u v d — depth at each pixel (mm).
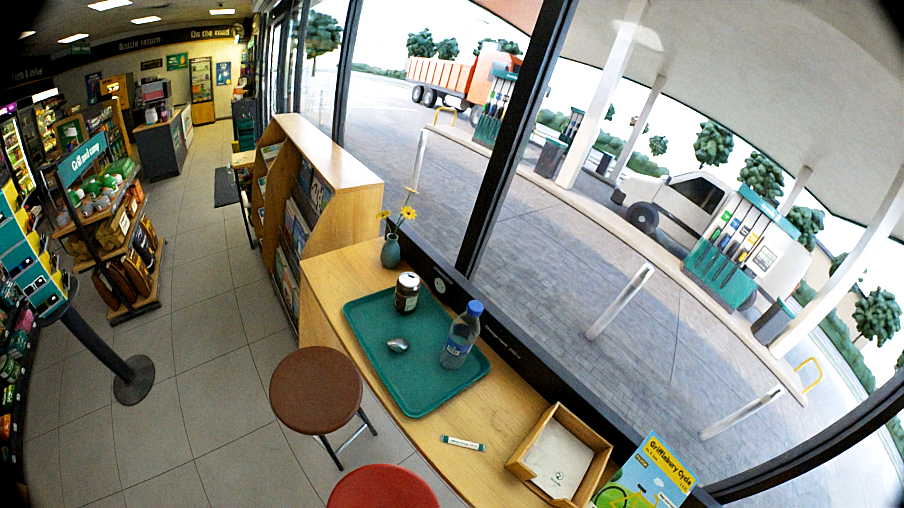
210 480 720
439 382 591
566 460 486
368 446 1217
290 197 1420
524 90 477
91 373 613
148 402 793
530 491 431
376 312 696
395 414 505
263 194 1540
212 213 2196
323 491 948
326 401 721
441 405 550
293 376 741
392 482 594
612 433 493
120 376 695
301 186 1349
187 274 1557
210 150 3359
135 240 1093
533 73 448
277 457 987
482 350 700
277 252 1530
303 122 1389
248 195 1760
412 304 698
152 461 591
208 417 955
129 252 990
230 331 1406
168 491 540
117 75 1709
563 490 428
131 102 2422
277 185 1313
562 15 360
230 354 1294
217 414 996
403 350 621
